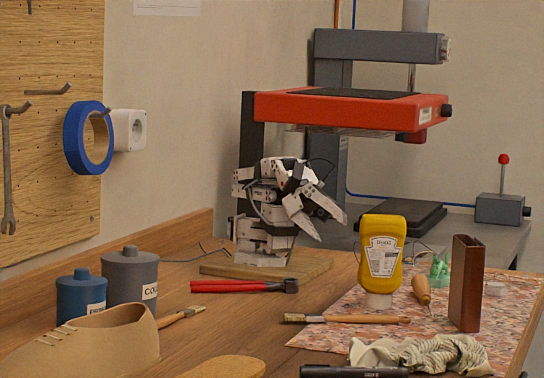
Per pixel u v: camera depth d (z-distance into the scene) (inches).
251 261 73.33
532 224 116.75
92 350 48.43
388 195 121.63
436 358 52.98
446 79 117.87
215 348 56.12
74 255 66.13
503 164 112.61
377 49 106.40
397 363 52.57
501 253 96.75
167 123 78.21
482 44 116.14
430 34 104.51
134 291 61.04
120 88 70.59
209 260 77.38
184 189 82.31
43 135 60.52
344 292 69.60
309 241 95.86
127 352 50.85
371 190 122.21
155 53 75.21
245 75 92.88
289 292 68.49
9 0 56.07
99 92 66.38
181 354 54.83
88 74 64.85
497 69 115.94
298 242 95.17
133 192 73.84
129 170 72.95
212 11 84.47
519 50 114.94
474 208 118.61
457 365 53.37
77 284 57.46
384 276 64.94
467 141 117.95
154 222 77.59
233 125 91.18
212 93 86.01
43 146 60.63
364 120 83.05
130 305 53.63
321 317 61.32
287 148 106.11
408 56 105.47
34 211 60.33
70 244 66.06
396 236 64.65
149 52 74.28
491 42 115.80
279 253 74.94
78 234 65.45
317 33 108.20
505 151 116.74
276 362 54.22
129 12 70.84
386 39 105.98
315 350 56.57
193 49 81.55
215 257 78.49
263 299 66.83
